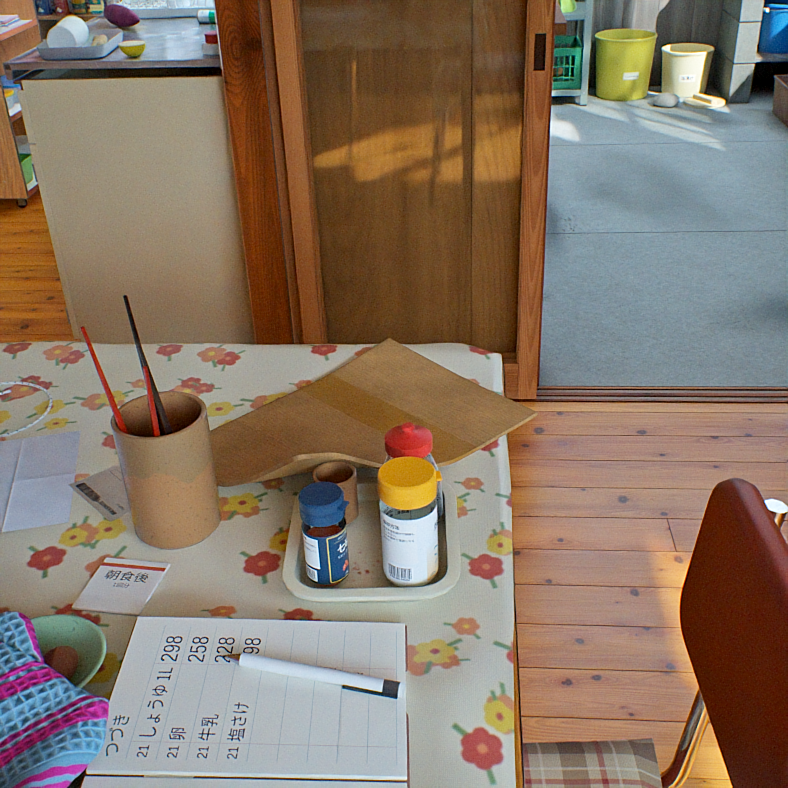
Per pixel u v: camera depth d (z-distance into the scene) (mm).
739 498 759
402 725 684
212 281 2577
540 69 2061
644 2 5099
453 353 1164
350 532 886
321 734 674
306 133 2166
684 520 2020
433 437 1017
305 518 787
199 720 681
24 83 2352
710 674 777
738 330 2756
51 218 2523
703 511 2044
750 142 4323
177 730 673
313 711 692
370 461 903
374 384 1117
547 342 2737
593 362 2625
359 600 791
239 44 2152
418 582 808
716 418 2358
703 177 3933
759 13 4699
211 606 801
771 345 2671
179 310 2627
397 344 1179
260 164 2284
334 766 651
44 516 929
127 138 2400
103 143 2411
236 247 2523
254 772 645
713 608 781
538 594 1842
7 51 4006
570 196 3798
